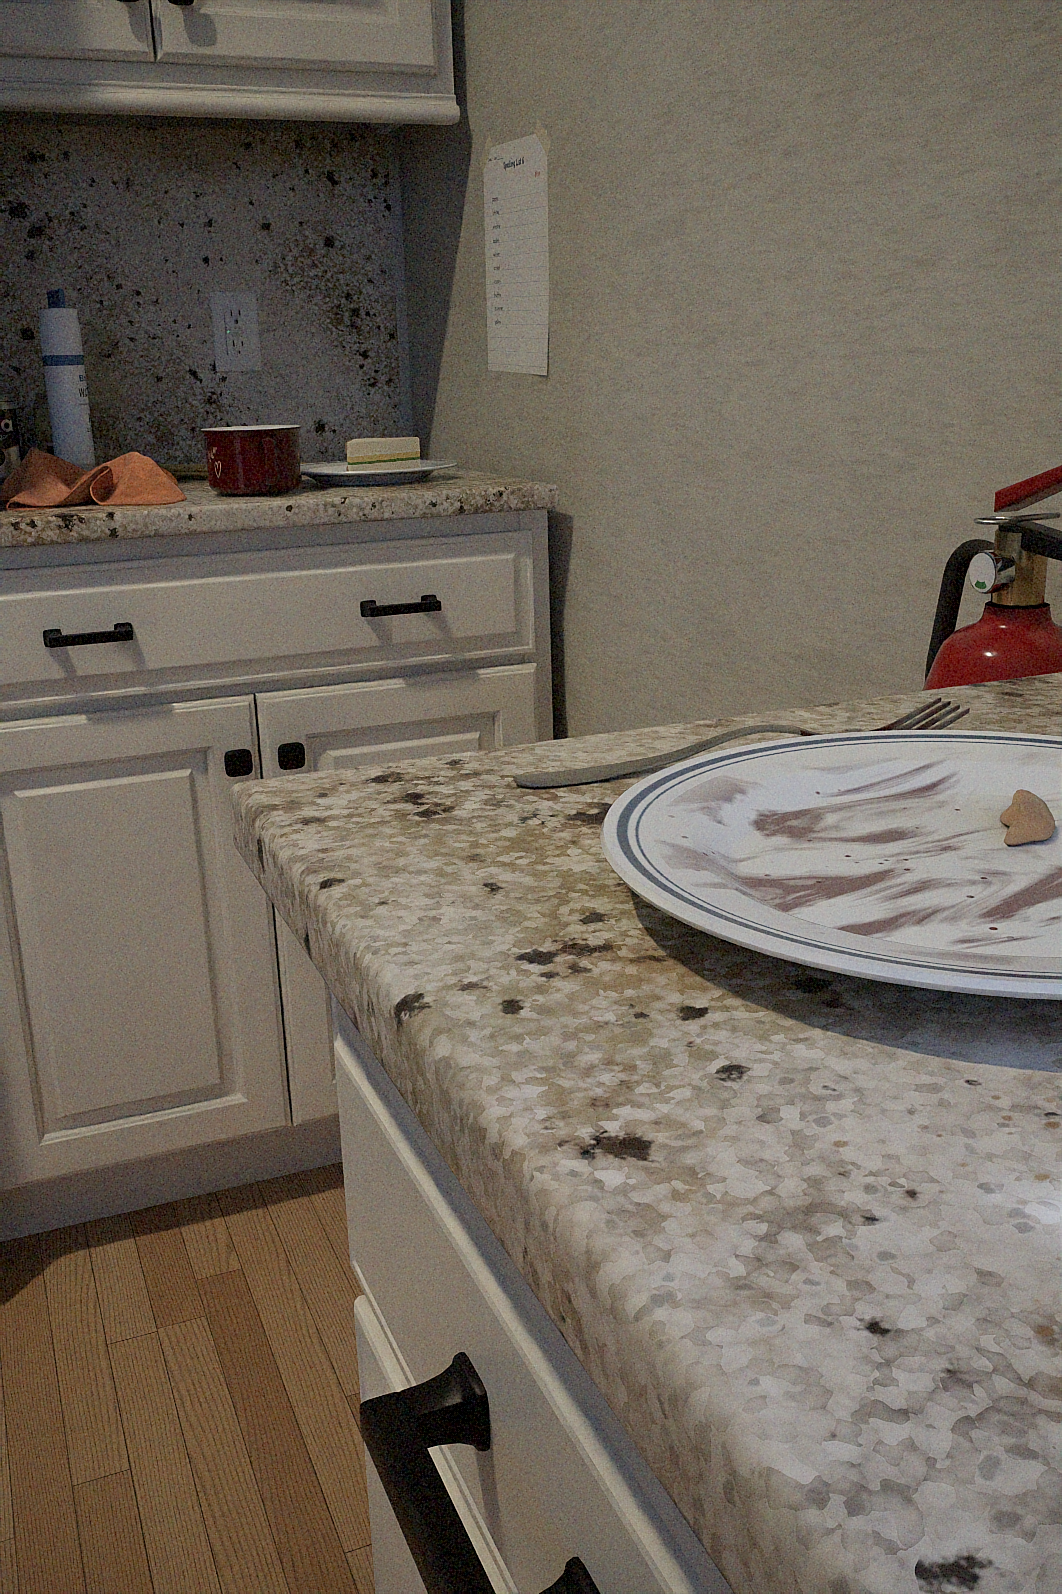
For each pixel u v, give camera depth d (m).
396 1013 0.340
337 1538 1.352
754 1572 0.196
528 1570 0.359
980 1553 0.177
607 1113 0.284
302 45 1.776
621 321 1.578
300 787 0.511
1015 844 0.404
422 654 1.751
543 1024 0.322
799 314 1.259
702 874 0.369
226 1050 1.790
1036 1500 0.185
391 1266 0.457
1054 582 1.012
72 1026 1.698
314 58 1.785
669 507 1.532
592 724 1.801
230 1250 1.800
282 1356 1.604
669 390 1.497
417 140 2.107
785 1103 0.285
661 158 1.447
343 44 1.794
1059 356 0.978
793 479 1.303
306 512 1.631
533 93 1.710
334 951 0.393
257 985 1.773
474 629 1.762
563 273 1.700
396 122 1.874
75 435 1.896
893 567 1.183
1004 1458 0.192
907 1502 0.186
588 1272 0.242
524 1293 0.348
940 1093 0.287
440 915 0.388
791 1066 0.300
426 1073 0.320
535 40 1.685
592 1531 0.309
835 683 1.285
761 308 1.314
